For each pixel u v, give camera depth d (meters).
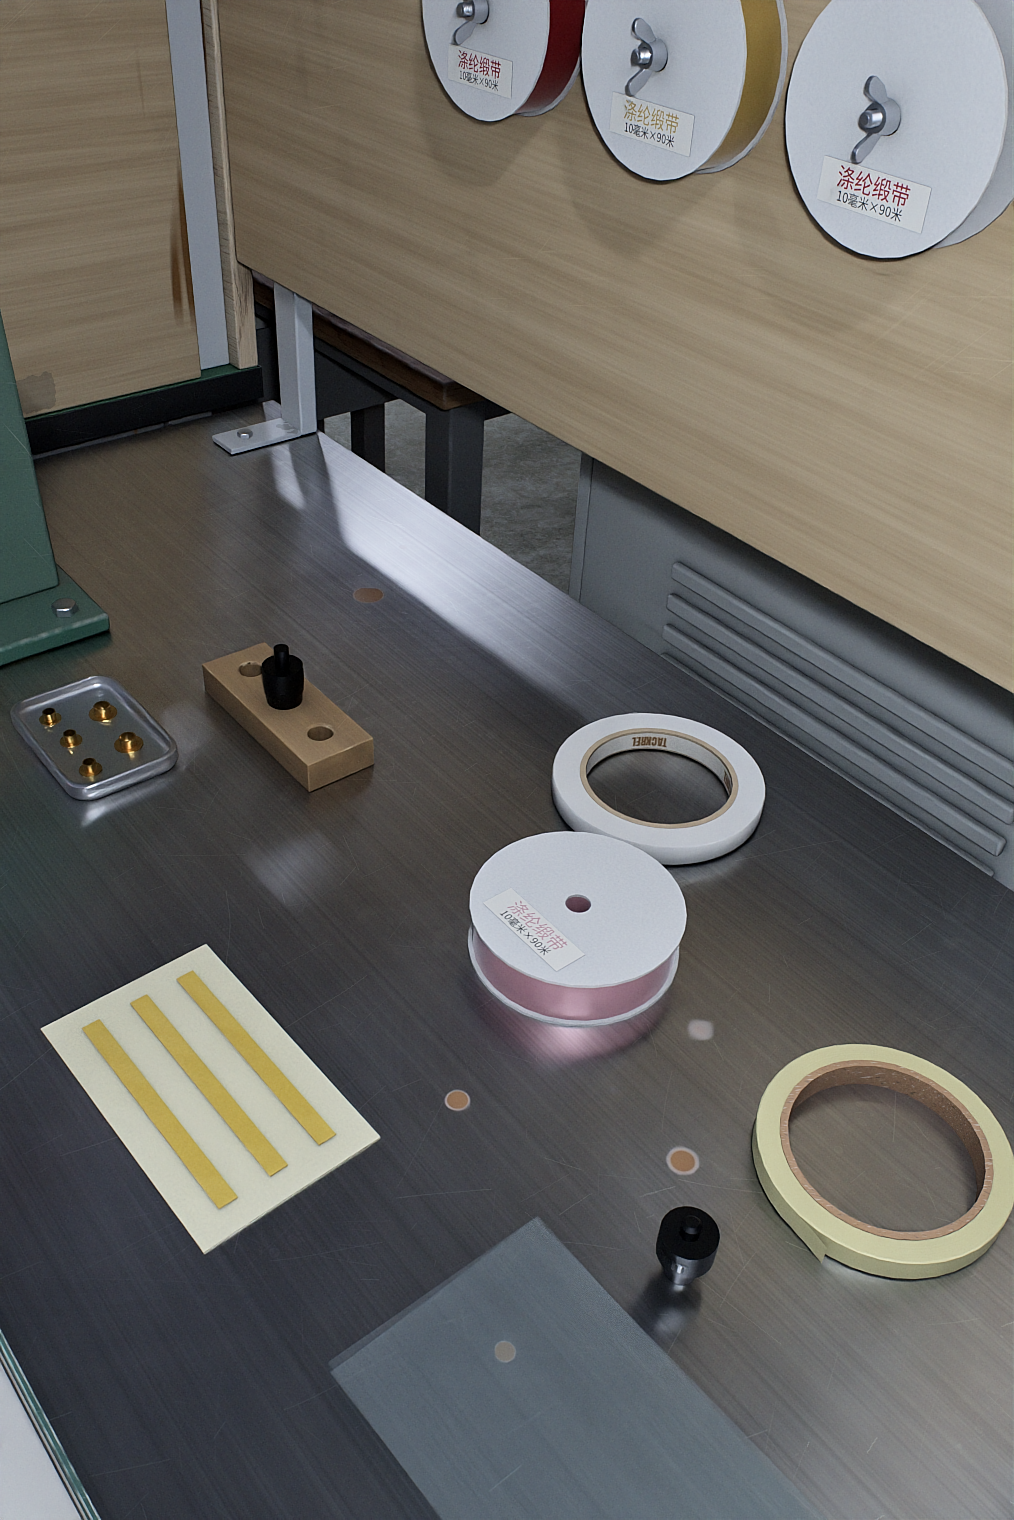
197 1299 0.444
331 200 0.812
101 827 0.630
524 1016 0.552
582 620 0.802
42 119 0.840
